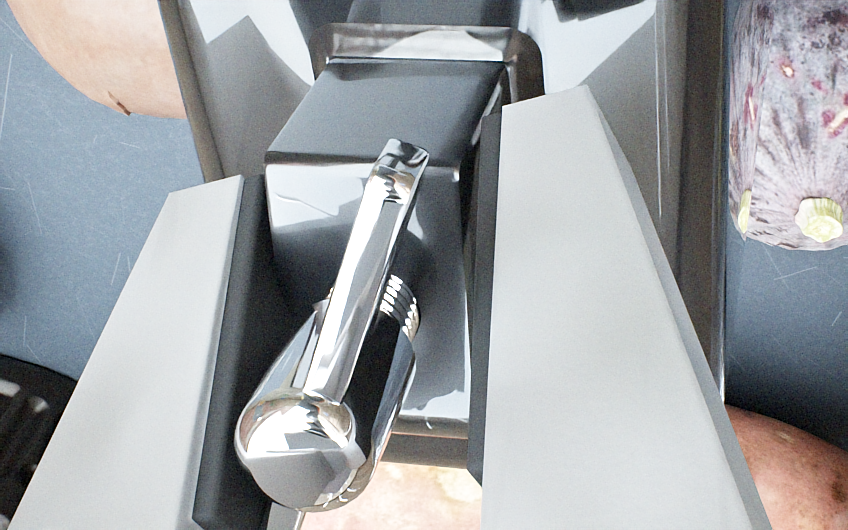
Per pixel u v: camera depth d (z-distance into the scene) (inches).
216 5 5.68
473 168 5.01
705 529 3.78
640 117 5.63
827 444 15.02
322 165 4.94
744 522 3.75
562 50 5.51
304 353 4.59
